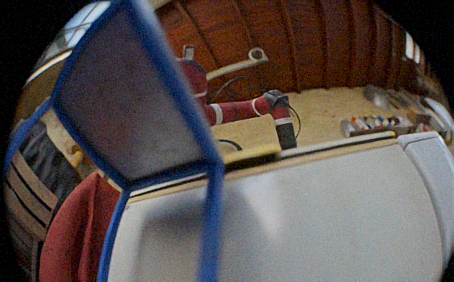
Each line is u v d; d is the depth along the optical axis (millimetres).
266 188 316
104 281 190
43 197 247
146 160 298
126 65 128
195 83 391
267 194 306
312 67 1641
